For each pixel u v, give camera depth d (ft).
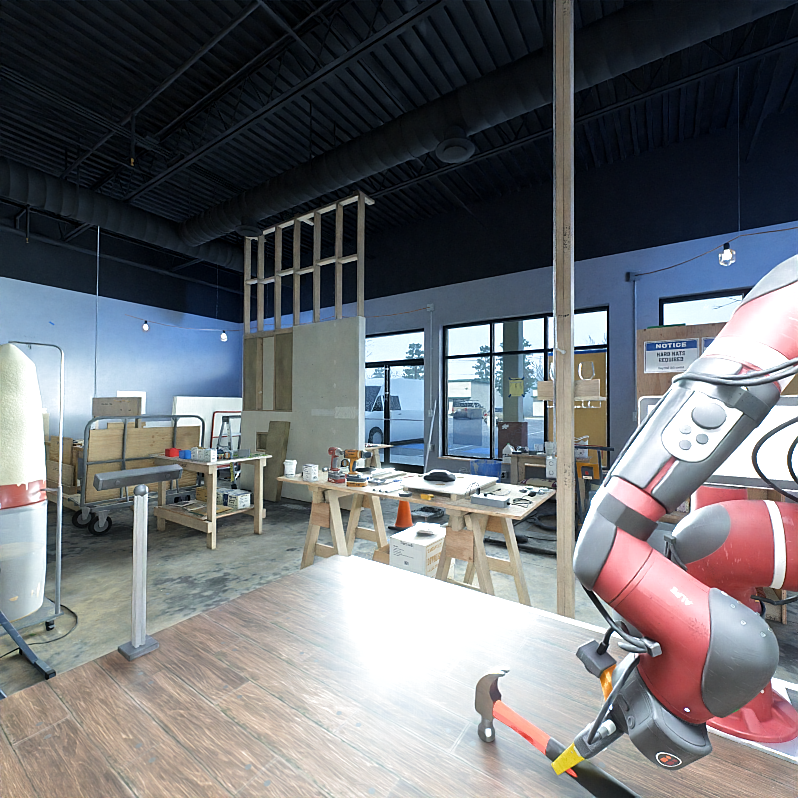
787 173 14.163
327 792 1.832
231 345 31.521
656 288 16.303
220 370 30.731
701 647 1.288
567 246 7.115
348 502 16.321
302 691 2.479
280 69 12.668
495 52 12.022
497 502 6.954
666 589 1.371
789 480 2.202
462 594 3.768
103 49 11.847
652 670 1.425
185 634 3.089
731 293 15.320
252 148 16.571
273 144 16.269
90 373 23.777
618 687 1.452
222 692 2.467
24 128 15.258
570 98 7.129
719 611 1.303
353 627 3.198
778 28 10.868
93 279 23.925
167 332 27.470
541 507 17.010
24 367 7.425
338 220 17.011
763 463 2.263
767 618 8.114
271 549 11.894
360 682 2.562
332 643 2.981
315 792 1.832
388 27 9.365
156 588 9.331
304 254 28.009
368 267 24.766
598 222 17.549
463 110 10.653
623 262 16.982
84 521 13.925
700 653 1.289
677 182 15.965
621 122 14.952
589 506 14.363
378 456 18.627
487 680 2.113
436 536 8.572
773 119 14.394
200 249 19.847
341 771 1.938
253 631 3.134
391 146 12.044
